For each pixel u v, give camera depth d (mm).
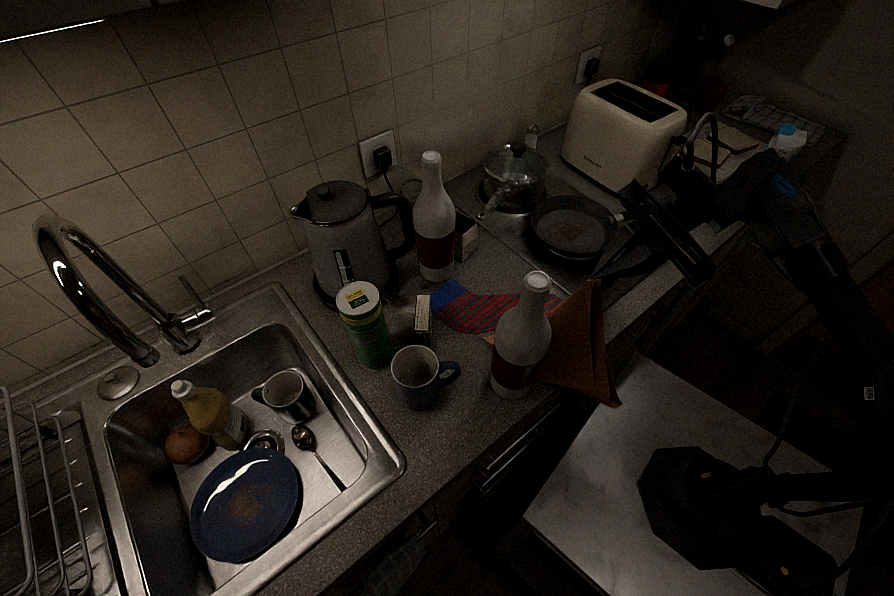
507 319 549
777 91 1278
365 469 614
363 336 627
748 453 791
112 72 519
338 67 700
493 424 659
